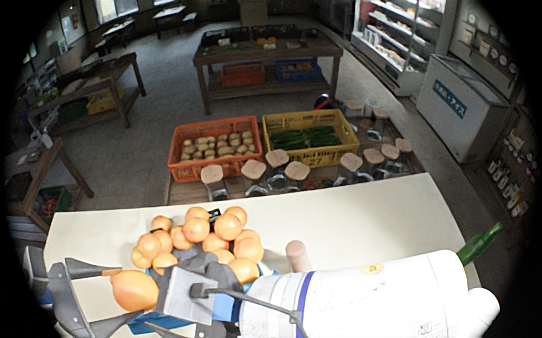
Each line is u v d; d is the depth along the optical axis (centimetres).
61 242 75.3
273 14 667.9
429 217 83.8
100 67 262.0
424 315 12.1
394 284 15.0
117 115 258.2
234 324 20.3
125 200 195.8
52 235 76.9
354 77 345.5
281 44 249.3
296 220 86.9
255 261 58.2
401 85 292.1
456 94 199.5
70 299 19.3
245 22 464.2
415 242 77.1
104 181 211.6
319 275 19.5
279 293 18.8
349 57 405.6
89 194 192.4
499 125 174.8
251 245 58.4
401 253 74.8
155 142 249.5
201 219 66.6
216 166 117.3
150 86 348.2
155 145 246.0
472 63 206.8
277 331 16.4
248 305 18.9
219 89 282.0
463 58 221.0
